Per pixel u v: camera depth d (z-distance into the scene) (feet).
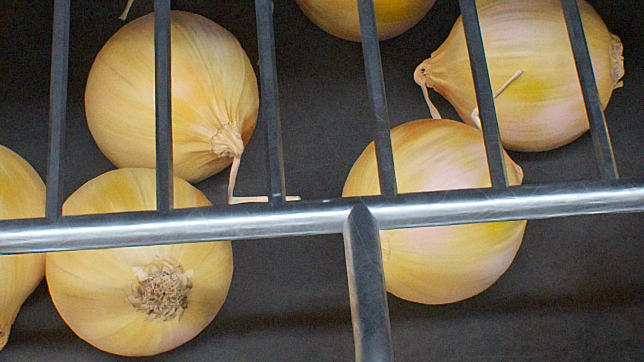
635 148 1.747
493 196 1.251
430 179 1.513
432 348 1.597
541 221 1.690
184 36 1.631
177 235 1.248
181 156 1.629
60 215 1.257
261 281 1.655
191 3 1.906
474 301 1.631
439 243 1.511
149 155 1.629
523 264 1.657
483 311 1.623
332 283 1.650
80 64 1.851
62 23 1.382
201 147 1.622
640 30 1.856
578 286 1.637
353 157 1.752
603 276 1.644
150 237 1.248
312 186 1.729
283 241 1.685
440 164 1.519
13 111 1.810
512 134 1.662
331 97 1.807
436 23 1.873
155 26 1.381
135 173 1.535
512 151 1.750
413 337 1.606
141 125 1.616
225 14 1.892
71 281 1.501
